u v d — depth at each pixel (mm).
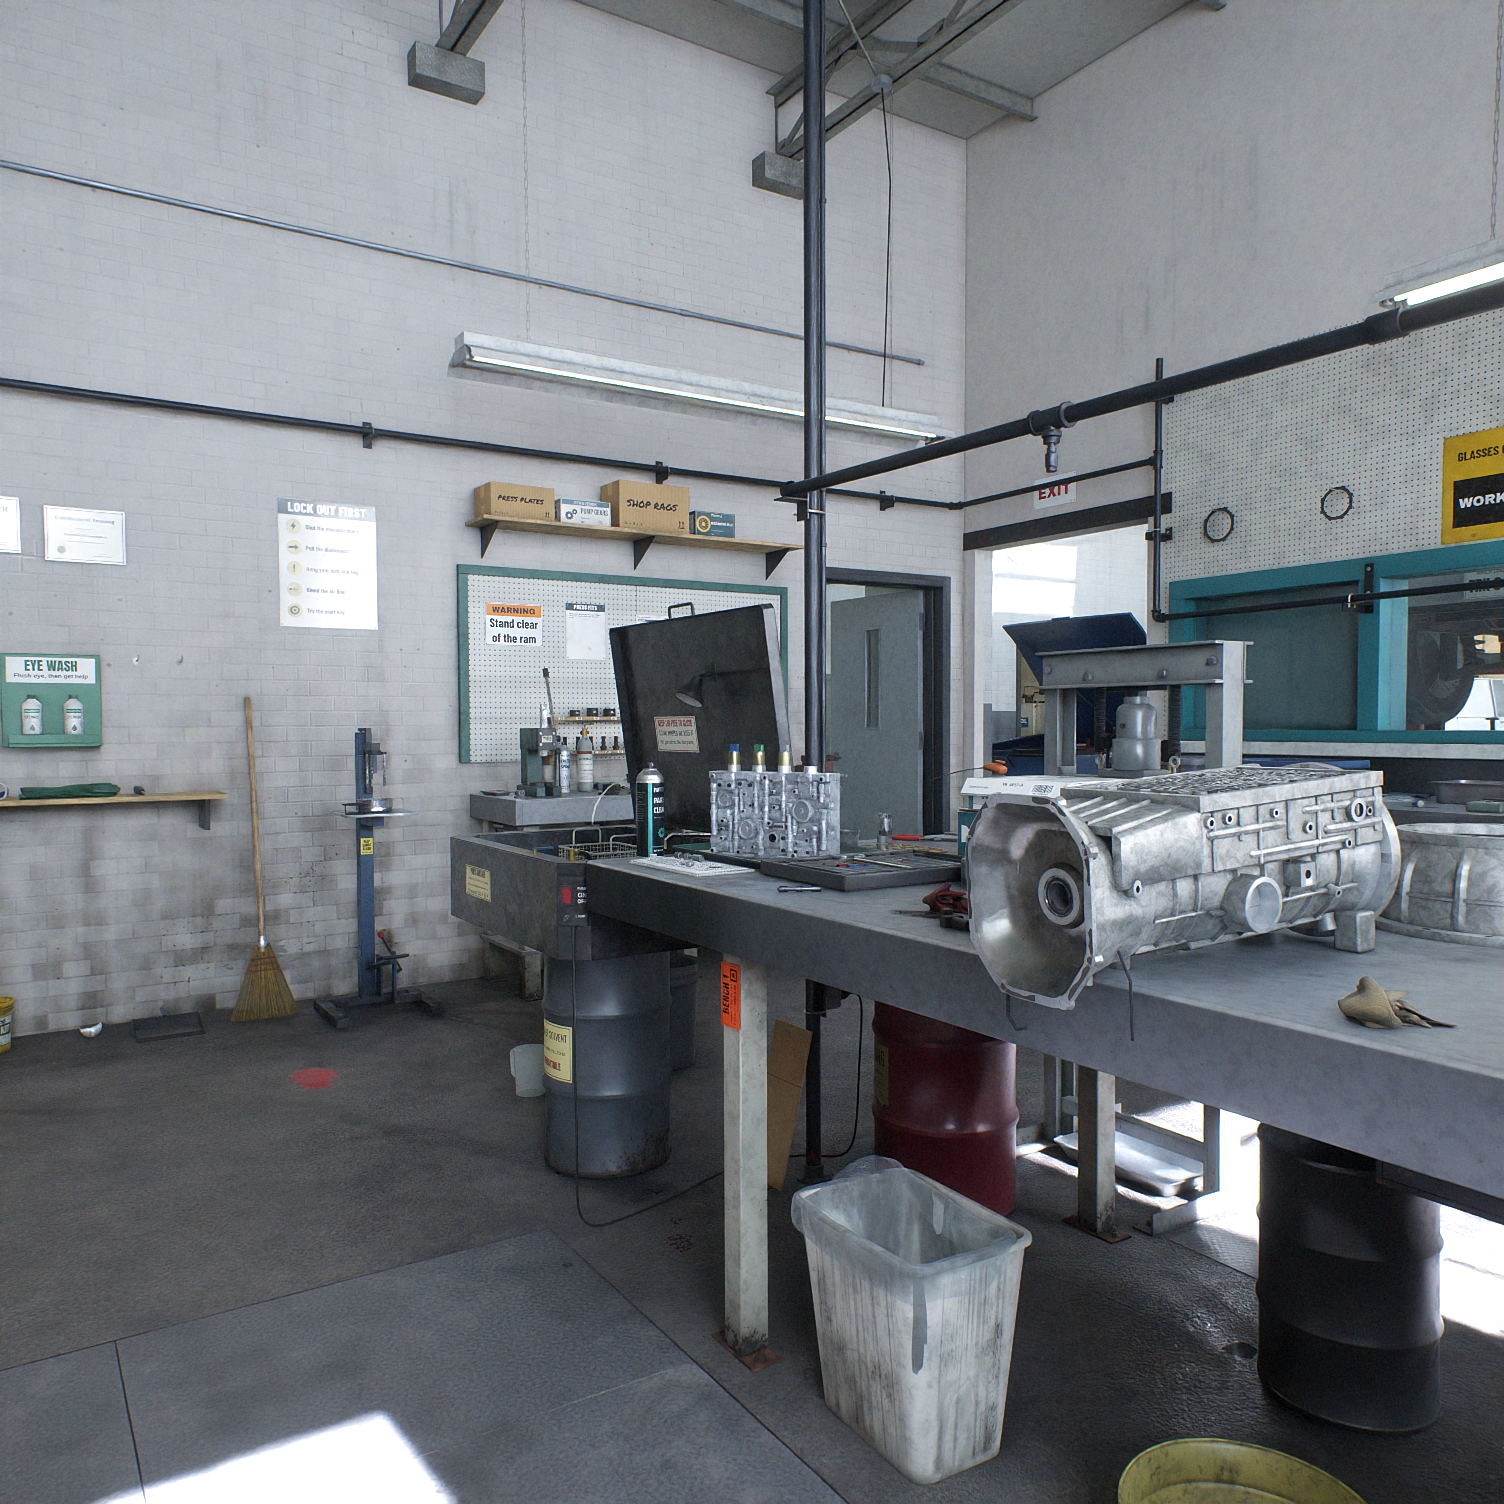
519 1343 2370
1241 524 5751
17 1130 3647
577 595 5959
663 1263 2712
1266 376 5626
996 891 1572
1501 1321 2462
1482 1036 1213
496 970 5683
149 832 4973
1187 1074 1378
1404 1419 2068
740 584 6469
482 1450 2028
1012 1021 1563
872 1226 2243
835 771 8136
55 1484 1958
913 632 7454
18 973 4739
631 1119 3228
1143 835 1416
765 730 3223
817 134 3098
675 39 6203
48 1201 3103
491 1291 2586
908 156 7061
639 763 3898
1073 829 1404
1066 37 6229
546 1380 2238
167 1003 5029
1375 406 5193
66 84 4754
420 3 5491
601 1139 3209
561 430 5916
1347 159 5283
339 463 5344
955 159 7259
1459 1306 2522
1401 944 1707
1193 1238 2817
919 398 7160
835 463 6835
